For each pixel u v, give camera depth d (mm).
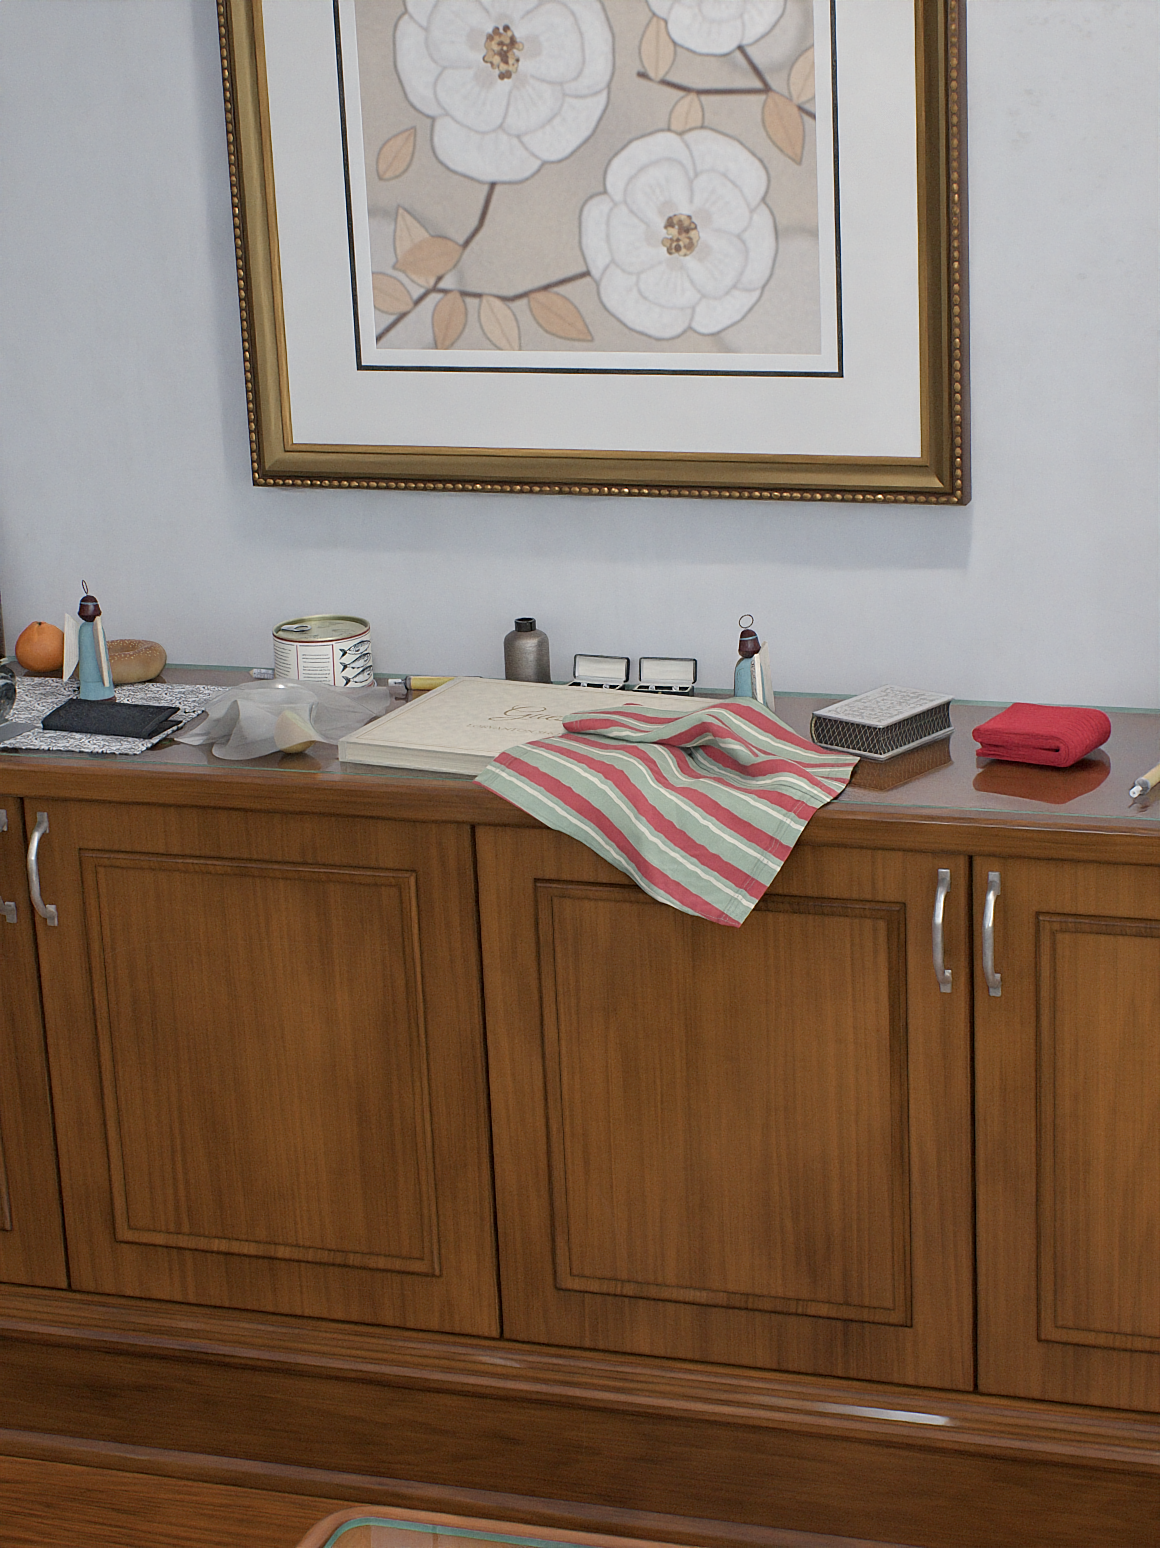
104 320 3490
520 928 3137
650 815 3018
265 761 3226
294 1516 3315
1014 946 2982
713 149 3202
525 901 3127
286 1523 3302
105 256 3468
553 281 3294
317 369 3401
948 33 3080
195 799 3182
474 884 3142
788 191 3190
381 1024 3217
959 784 3053
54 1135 3384
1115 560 3217
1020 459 3218
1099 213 3123
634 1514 3248
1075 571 3233
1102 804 2976
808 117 3163
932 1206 3085
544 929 3123
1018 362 3190
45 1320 3412
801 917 3041
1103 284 3142
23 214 3484
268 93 3329
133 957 3285
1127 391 3165
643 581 3382
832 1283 3142
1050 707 3139
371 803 3122
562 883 3104
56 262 3488
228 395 3470
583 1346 3251
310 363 3402
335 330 3382
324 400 3409
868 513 3283
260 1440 3370
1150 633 3227
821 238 3192
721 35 3166
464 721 3232
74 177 3452
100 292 3482
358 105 3304
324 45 3295
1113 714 3252
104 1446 3430
